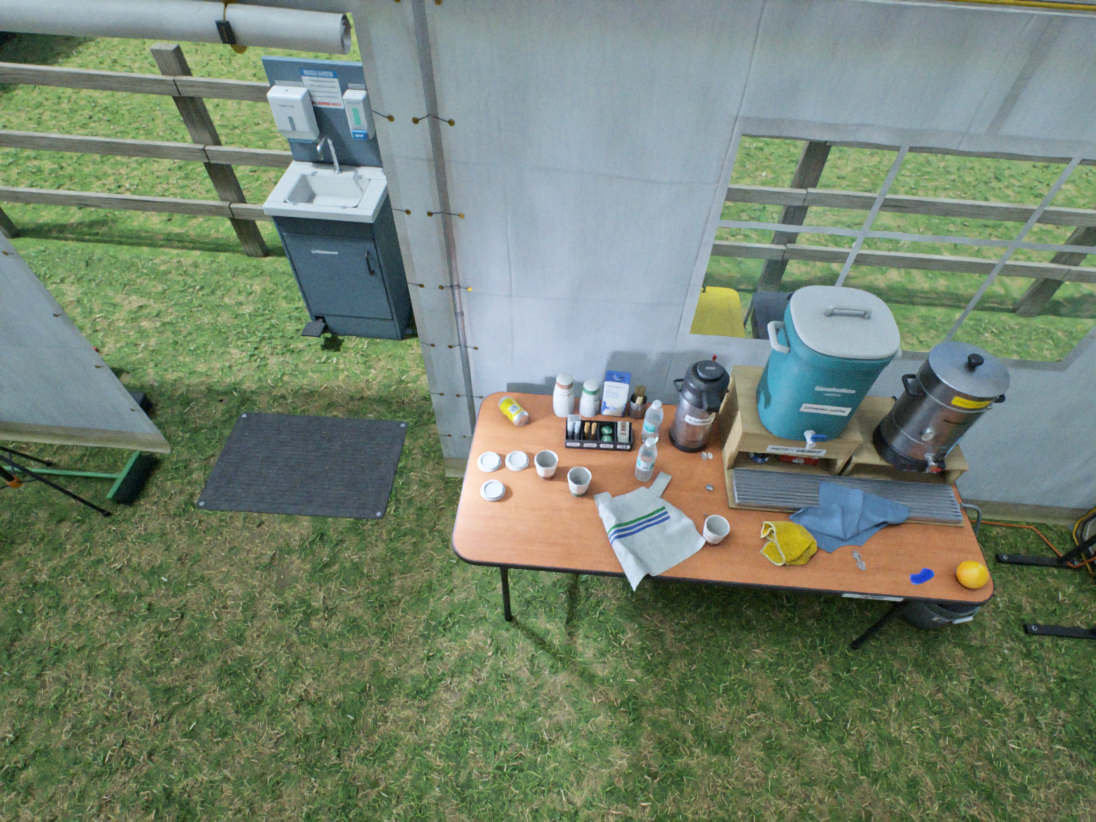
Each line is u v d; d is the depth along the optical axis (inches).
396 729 92.05
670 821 86.12
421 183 72.62
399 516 114.46
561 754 90.34
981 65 58.96
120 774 87.07
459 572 108.01
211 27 57.66
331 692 94.92
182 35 58.49
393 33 60.33
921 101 61.58
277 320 145.84
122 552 107.89
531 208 74.46
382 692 95.20
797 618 105.19
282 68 112.13
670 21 57.80
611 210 73.71
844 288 73.34
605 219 74.74
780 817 86.93
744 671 99.32
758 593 107.74
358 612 102.88
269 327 144.27
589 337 90.43
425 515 114.80
